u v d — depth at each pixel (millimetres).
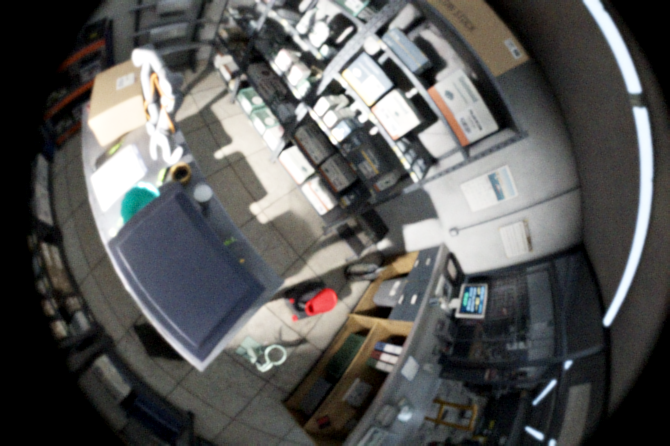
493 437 2128
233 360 1005
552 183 954
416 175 1169
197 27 902
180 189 417
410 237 2117
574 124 563
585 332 591
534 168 1010
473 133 839
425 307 1324
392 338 1537
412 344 1102
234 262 482
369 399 1096
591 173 550
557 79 489
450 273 1663
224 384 837
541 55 485
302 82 1185
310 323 1599
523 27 431
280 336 1366
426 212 1819
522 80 735
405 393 896
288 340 1395
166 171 539
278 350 1295
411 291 1586
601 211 501
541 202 1056
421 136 1428
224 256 467
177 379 581
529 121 866
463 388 3013
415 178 1174
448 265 1775
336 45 1189
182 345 276
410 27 893
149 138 481
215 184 1420
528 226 1254
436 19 604
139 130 435
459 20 507
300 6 1071
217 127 1538
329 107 1271
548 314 1463
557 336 626
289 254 1724
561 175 871
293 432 896
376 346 1386
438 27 743
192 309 344
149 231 316
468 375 951
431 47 952
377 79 956
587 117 383
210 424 499
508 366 748
